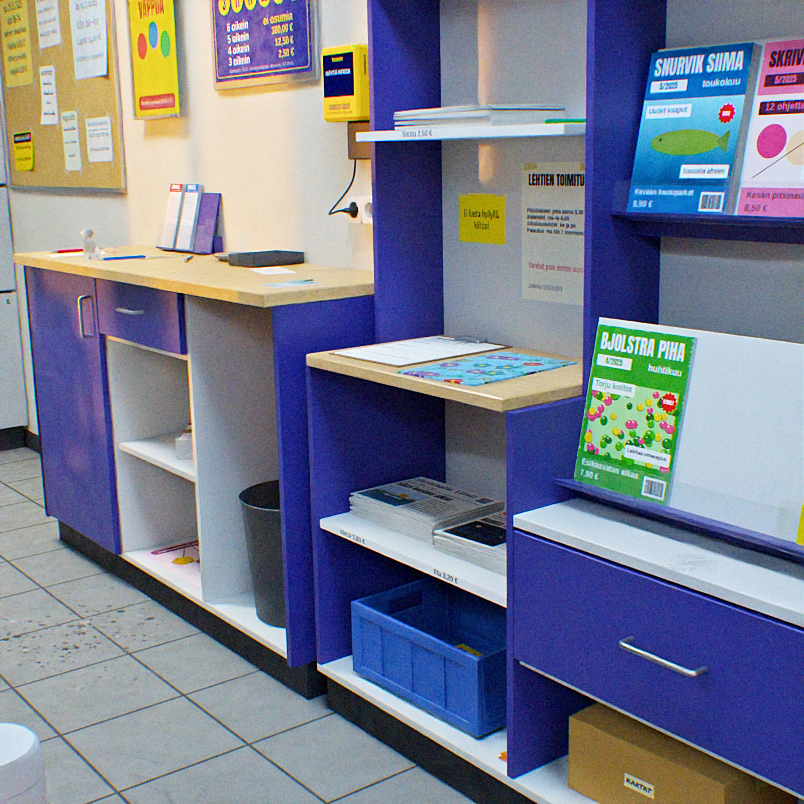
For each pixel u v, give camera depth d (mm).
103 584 3437
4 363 4930
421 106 2520
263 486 2953
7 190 4844
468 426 2639
